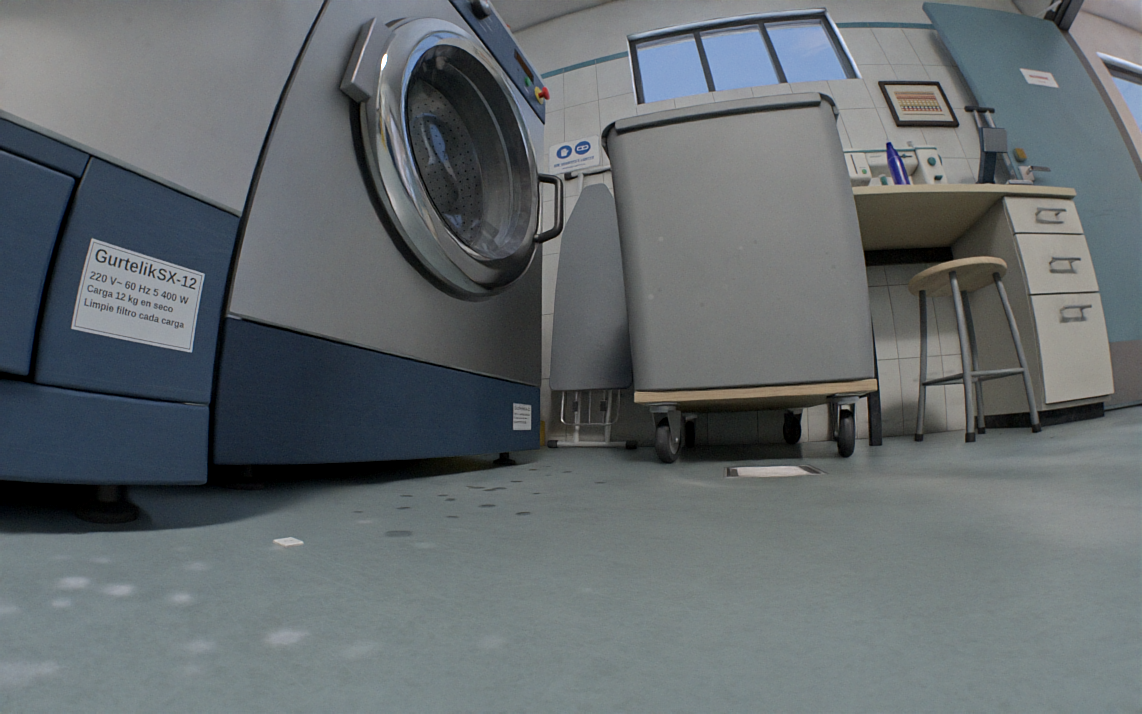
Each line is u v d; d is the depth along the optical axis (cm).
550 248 201.1
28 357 11.2
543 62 225.1
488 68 71.3
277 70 25.3
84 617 7.3
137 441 17.3
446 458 98.9
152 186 18.0
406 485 50.7
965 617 8.9
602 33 211.7
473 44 65.1
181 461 19.8
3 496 12.9
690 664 10.8
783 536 24.4
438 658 11.3
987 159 100.6
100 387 15.4
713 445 158.0
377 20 44.9
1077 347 65.3
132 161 16.3
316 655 10.3
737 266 77.4
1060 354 68.5
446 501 41.1
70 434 13.5
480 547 25.1
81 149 13.2
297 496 36.5
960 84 123.8
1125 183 65.6
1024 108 94.0
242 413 33.6
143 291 18.0
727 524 29.5
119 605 9.1
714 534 26.9
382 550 22.8
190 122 19.5
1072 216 67.1
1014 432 72.3
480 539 27.0
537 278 97.1
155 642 8.0
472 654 11.8
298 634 11.4
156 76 16.4
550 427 186.8
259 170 35.1
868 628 10.6
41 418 11.9
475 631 13.5
